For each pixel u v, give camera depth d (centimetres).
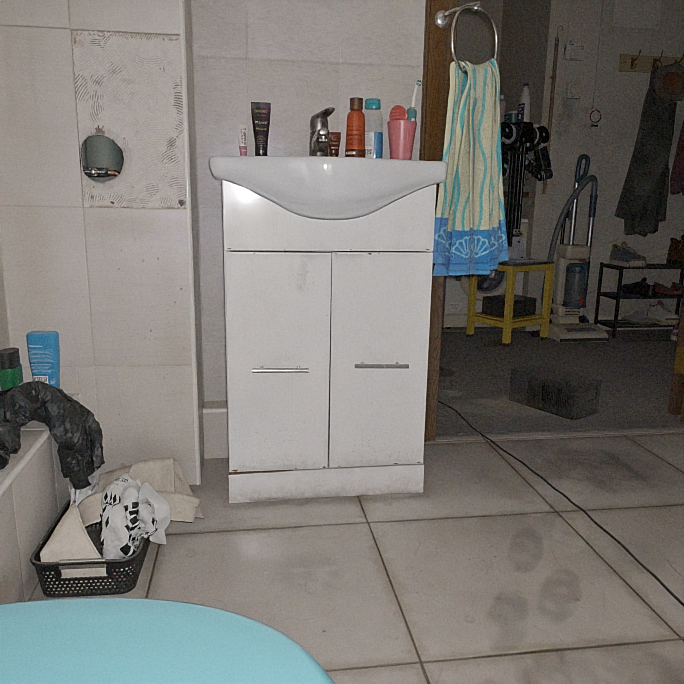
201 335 203.9
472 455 213.3
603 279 415.4
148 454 183.9
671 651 122.2
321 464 179.6
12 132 160.4
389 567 148.2
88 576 134.9
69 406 150.8
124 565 134.1
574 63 382.1
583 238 407.3
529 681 114.0
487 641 124.1
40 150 162.3
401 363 176.4
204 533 161.8
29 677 49.8
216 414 204.2
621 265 393.0
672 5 382.9
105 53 160.4
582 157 376.2
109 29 158.5
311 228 164.7
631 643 124.5
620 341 388.5
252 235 163.0
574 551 156.2
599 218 405.9
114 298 172.9
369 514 172.7
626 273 416.8
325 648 121.4
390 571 146.6
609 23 379.9
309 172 153.0
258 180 156.6
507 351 358.4
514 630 127.3
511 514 174.4
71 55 158.6
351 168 153.5
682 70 367.6
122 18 158.4
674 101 396.1
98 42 159.5
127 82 162.6
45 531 146.0
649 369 325.3
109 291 172.3
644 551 156.7
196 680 49.8
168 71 163.4
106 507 135.8
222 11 185.6
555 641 124.4
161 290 174.2
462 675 115.1
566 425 242.9
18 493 129.3
